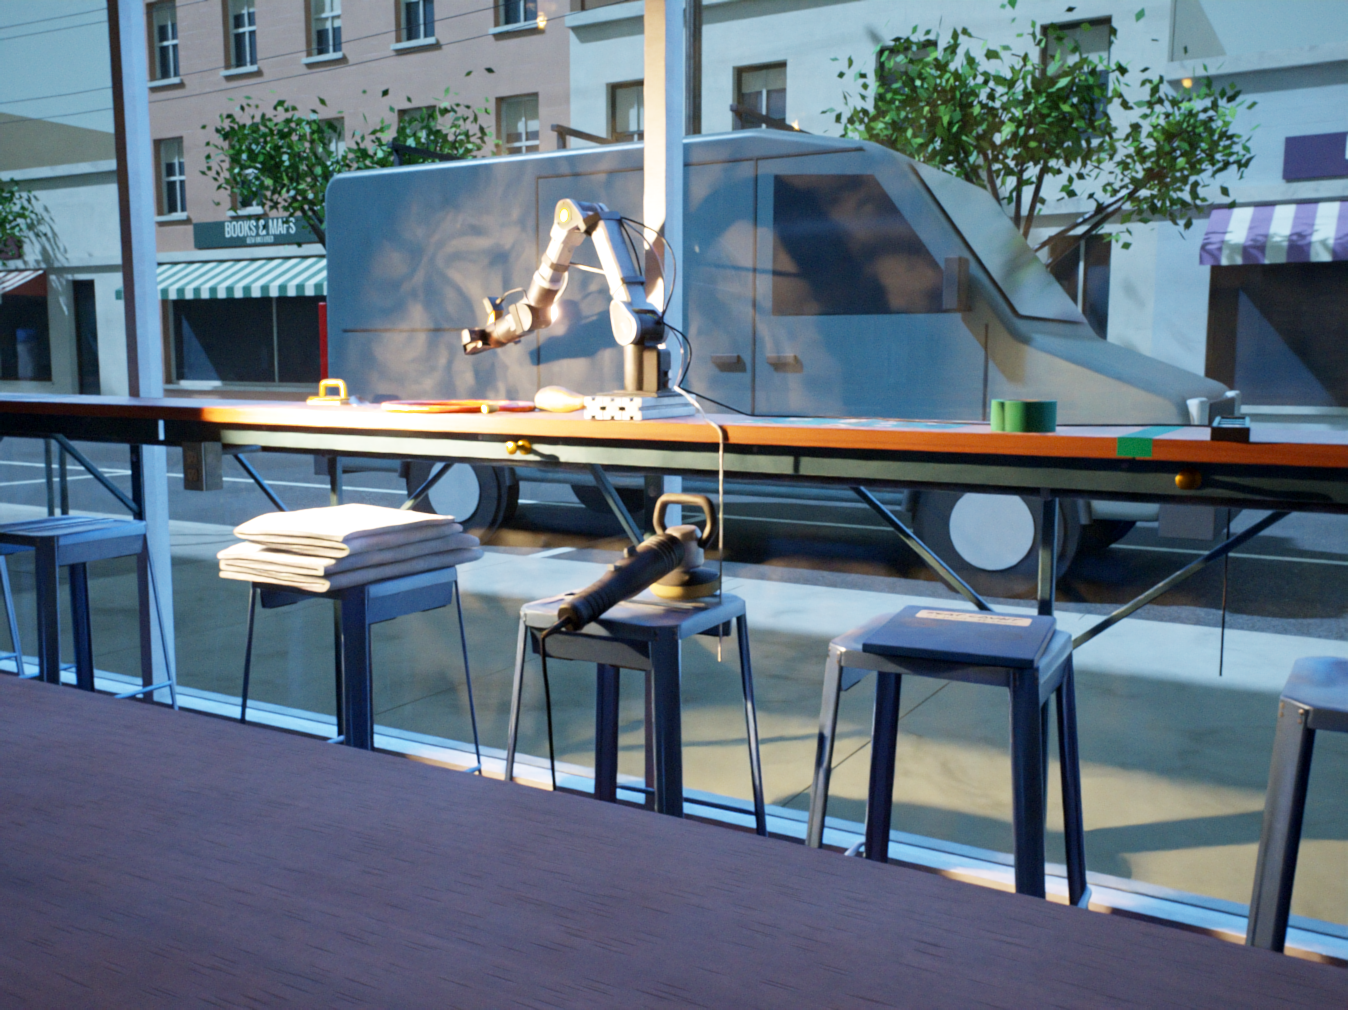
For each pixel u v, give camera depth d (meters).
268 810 0.308
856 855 2.463
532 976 0.225
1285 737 1.539
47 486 8.614
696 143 6.718
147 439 3.249
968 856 2.577
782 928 0.244
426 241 7.735
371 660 2.706
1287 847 1.525
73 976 0.226
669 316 2.581
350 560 2.245
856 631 1.902
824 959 0.232
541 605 2.103
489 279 7.516
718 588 2.160
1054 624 1.907
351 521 2.388
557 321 7.294
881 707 2.090
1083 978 0.226
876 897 0.259
